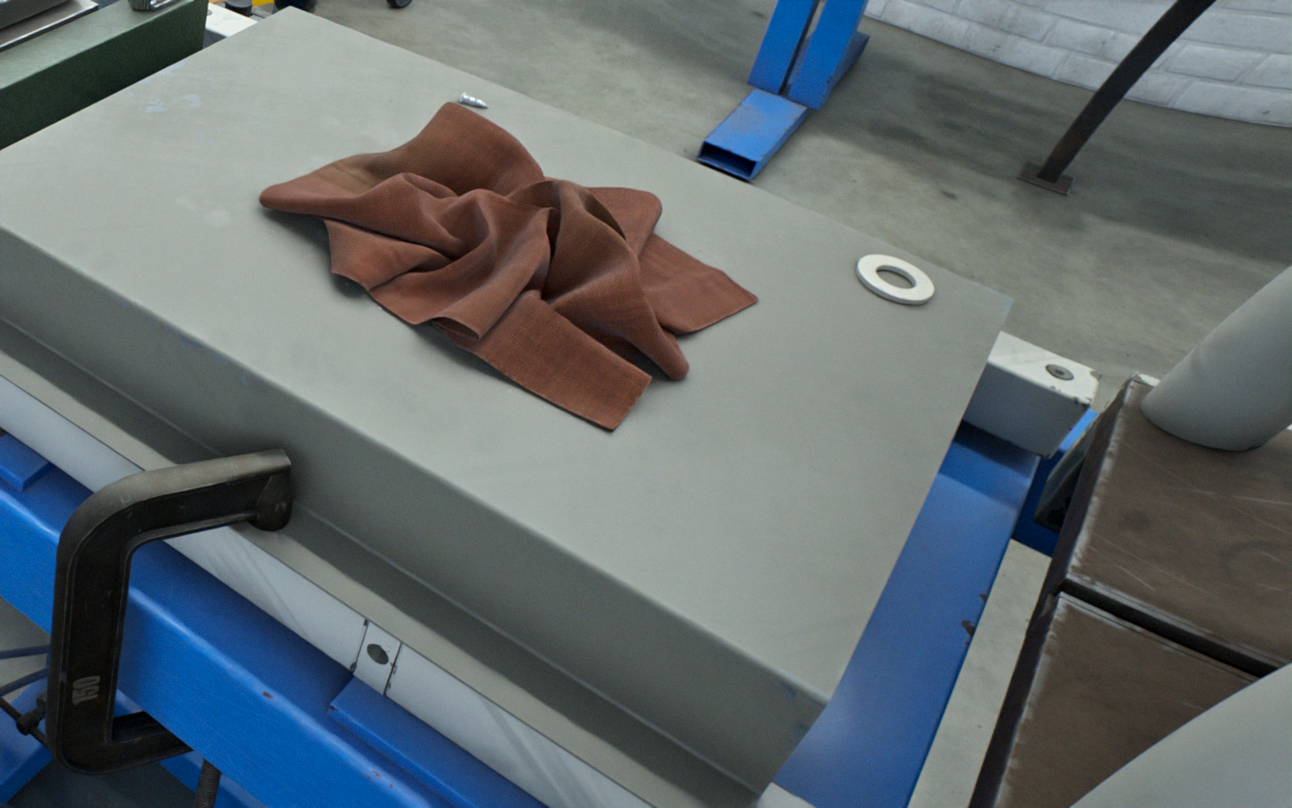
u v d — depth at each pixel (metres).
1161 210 2.597
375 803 0.601
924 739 0.619
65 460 0.722
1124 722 0.515
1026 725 0.510
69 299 0.705
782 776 0.601
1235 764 0.380
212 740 0.677
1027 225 2.525
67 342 0.724
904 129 2.830
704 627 0.512
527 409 0.615
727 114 2.830
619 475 0.581
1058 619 0.556
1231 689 0.534
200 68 0.888
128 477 0.601
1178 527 0.608
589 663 0.561
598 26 3.169
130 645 0.692
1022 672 0.551
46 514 0.716
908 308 0.697
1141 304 2.315
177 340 0.657
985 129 2.859
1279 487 0.635
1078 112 2.957
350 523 0.628
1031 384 0.761
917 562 0.716
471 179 0.749
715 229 0.752
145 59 0.949
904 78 3.048
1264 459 0.652
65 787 1.294
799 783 0.598
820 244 0.745
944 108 2.932
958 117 2.899
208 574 0.687
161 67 0.971
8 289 0.742
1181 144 2.837
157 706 0.701
